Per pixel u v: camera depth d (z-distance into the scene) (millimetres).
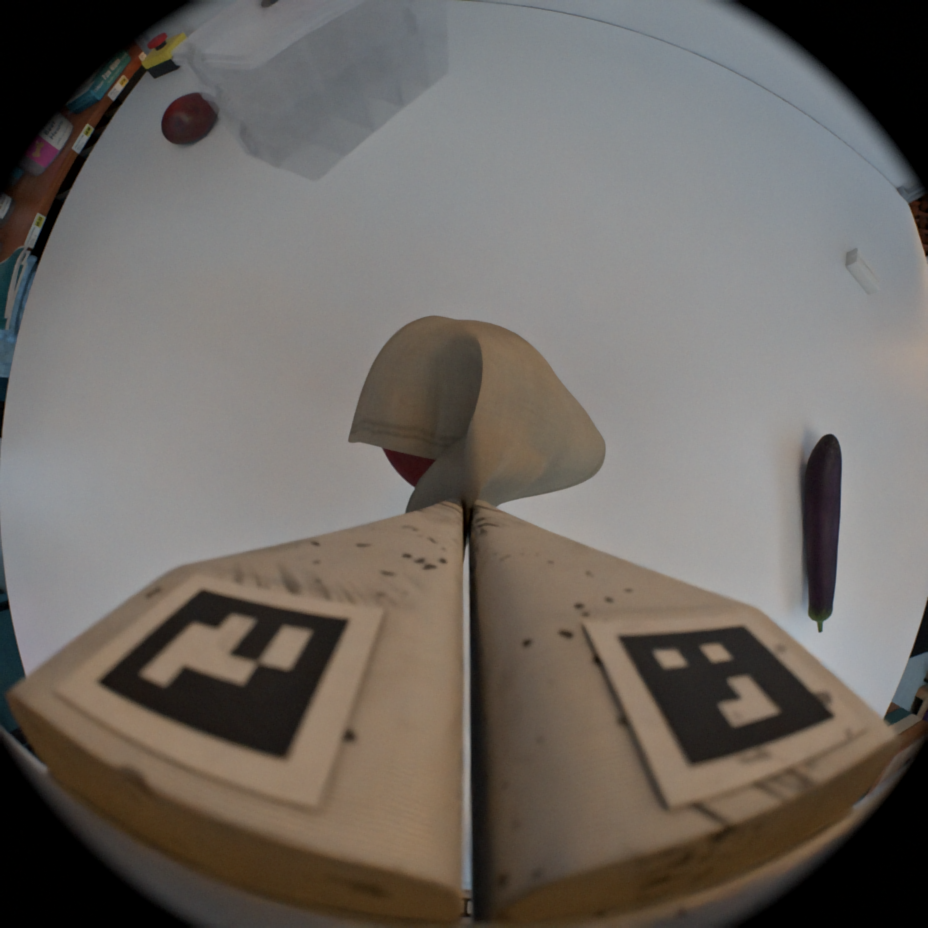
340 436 322
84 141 342
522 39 314
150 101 315
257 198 319
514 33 313
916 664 1241
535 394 105
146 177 318
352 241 320
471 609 61
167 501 324
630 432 322
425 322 160
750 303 319
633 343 320
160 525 324
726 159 316
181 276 320
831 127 302
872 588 323
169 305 321
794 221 317
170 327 321
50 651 328
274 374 322
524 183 318
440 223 319
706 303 319
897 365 319
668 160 317
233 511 324
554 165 318
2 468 324
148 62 267
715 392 321
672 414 321
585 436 150
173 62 293
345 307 321
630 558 323
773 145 314
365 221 319
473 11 312
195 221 319
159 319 321
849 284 317
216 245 320
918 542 322
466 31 314
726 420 321
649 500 322
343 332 321
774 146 314
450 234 319
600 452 183
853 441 321
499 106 316
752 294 319
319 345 321
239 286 320
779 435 321
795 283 318
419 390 109
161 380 322
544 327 320
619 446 322
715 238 318
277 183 319
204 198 319
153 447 323
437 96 316
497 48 314
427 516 72
